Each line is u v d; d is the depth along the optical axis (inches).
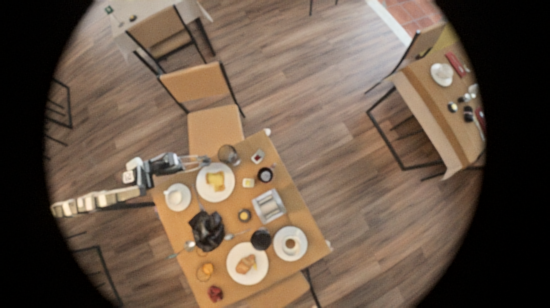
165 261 63.94
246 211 37.42
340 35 81.01
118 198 22.33
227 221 37.98
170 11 48.53
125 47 56.22
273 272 35.30
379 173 66.84
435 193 63.74
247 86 77.61
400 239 61.17
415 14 82.66
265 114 74.40
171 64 82.43
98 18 95.21
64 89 84.75
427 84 42.27
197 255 36.74
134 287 62.00
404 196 64.41
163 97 78.80
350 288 58.69
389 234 61.86
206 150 53.62
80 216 69.08
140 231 66.78
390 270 59.02
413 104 47.41
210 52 82.54
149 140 74.74
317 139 70.98
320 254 35.57
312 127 72.13
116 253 65.19
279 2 87.27
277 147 71.14
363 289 58.28
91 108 80.32
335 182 67.09
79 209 22.09
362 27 81.57
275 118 73.79
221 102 76.64
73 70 87.12
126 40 54.44
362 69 76.61
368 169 67.41
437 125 43.20
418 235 60.93
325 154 69.55
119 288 61.92
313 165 68.90
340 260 61.09
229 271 35.00
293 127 72.55
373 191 65.57
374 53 78.12
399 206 63.76
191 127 55.46
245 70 79.38
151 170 26.28
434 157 66.74
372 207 64.36
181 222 38.39
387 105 72.46
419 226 61.62
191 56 82.71
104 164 73.61
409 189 64.82
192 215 38.60
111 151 74.72
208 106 76.57
